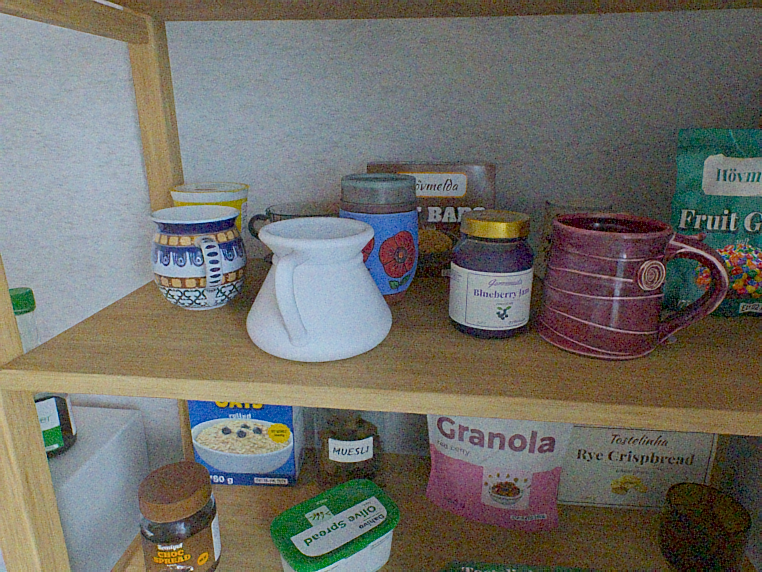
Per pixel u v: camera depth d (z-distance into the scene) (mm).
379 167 597
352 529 572
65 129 718
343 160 689
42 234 770
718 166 484
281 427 695
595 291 411
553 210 575
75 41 680
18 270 793
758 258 487
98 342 458
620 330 413
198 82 679
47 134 723
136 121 703
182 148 708
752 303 503
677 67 614
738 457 729
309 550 545
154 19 619
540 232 690
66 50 685
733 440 742
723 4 547
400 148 676
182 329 485
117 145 716
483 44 628
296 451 722
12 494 445
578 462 672
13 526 456
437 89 649
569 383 389
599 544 633
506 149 662
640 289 406
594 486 682
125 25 573
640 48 612
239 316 516
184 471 583
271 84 669
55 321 814
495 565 523
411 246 521
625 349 418
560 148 655
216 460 717
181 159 713
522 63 630
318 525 577
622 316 410
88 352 439
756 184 480
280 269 357
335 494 623
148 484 563
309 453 796
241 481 726
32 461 454
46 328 819
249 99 678
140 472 807
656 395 374
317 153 690
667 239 406
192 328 487
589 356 426
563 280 428
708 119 627
